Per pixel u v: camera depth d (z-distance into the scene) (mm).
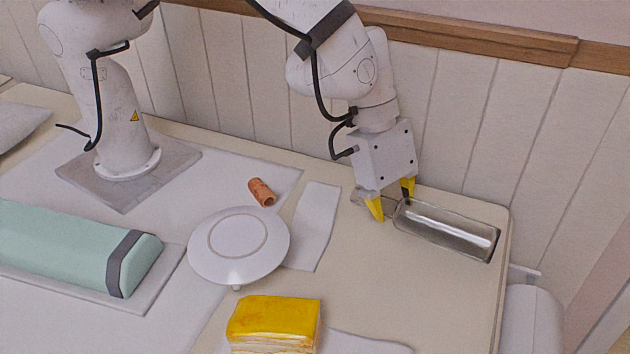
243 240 671
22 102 1078
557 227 883
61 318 645
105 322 640
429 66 776
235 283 631
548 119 752
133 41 1011
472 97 780
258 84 948
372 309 655
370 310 654
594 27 647
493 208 807
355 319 643
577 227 860
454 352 606
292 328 560
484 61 734
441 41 731
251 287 685
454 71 764
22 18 1109
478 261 719
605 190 791
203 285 685
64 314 650
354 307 658
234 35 894
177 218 790
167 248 724
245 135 1058
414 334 624
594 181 789
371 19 744
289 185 851
